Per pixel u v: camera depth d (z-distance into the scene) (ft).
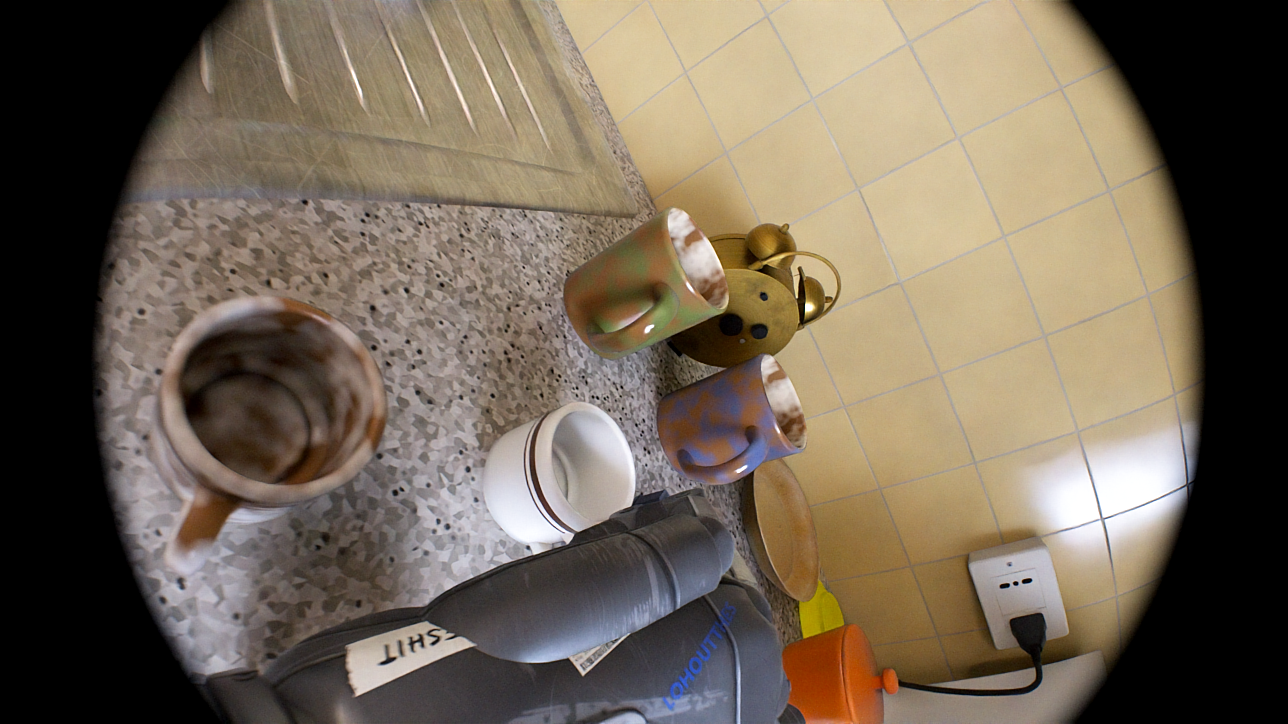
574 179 1.381
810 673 1.168
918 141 1.397
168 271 0.498
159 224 0.500
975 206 1.368
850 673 1.115
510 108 1.281
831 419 1.710
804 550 1.667
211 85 0.607
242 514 0.416
